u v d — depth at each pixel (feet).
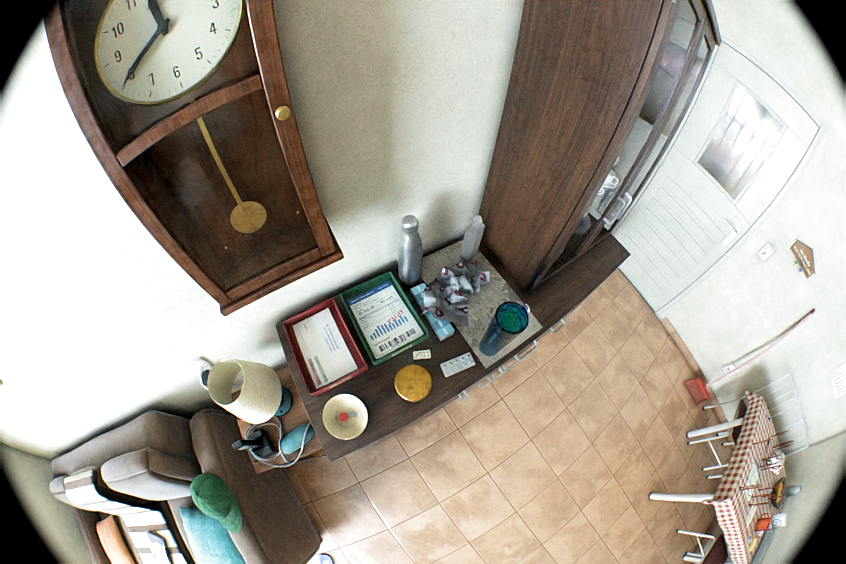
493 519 3.356
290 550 1.939
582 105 1.252
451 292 2.570
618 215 2.170
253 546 1.571
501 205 2.495
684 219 4.107
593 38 0.889
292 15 0.714
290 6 0.668
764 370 2.394
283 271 1.504
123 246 0.918
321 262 1.615
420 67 1.309
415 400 1.910
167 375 1.910
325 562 2.650
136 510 1.206
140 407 1.865
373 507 3.458
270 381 2.220
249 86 0.660
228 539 1.675
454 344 2.405
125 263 0.987
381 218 2.237
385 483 3.736
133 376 1.541
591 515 3.166
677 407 4.234
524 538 3.075
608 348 5.235
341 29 0.903
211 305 1.773
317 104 1.198
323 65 1.029
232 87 0.621
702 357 4.402
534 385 4.813
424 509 3.488
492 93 1.723
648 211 4.985
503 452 4.094
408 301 2.516
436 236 2.913
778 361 1.977
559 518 3.240
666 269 5.041
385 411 2.046
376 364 2.246
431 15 1.025
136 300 1.198
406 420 2.013
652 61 0.696
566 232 1.922
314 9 0.742
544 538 3.025
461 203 2.683
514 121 1.823
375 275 2.851
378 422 1.990
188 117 0.585
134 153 0.502
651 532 2.529
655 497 2.911
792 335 1.608
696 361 4.613
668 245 4.780
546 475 3.788
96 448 1.105
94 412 1.230
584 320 5.639
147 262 1.124
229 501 1.777
